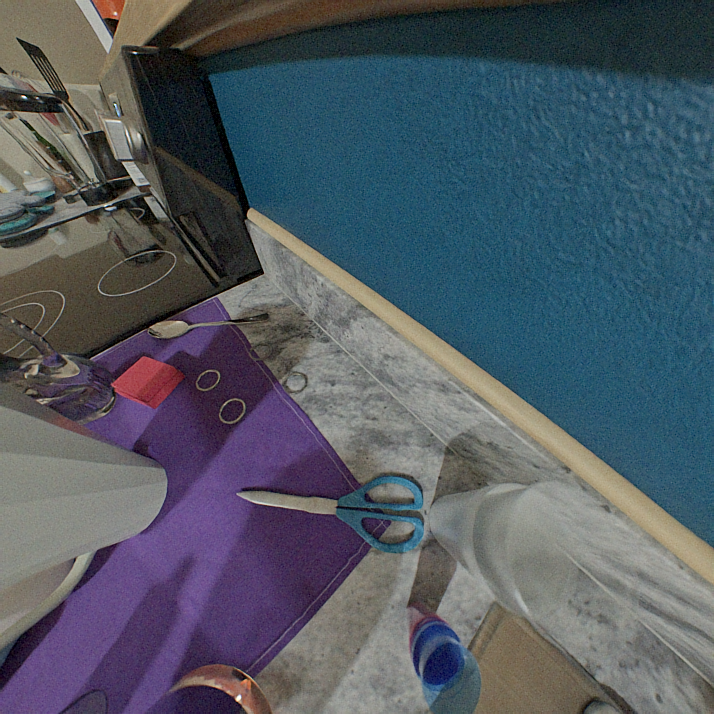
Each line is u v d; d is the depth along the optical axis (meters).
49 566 0.093
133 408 0.224
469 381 0.157
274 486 0.194
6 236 0.453
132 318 0.296
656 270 0.065
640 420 0.093
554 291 0.094
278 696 0.115
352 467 0.210
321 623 0.142
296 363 0.277
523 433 0.141
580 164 0.065
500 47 0.060
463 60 0.068
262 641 0.132
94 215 0.514
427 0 0.059
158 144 0.190
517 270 0.101
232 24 0.115
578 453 0.124
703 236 0.052
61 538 0.091
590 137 0.059
